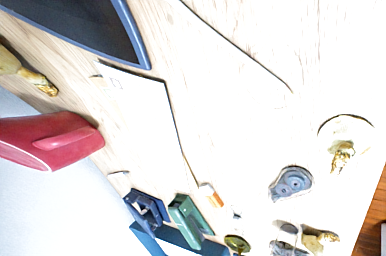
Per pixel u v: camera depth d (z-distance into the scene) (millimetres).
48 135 391
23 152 382
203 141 345
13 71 363
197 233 520
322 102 233
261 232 468
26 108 478
